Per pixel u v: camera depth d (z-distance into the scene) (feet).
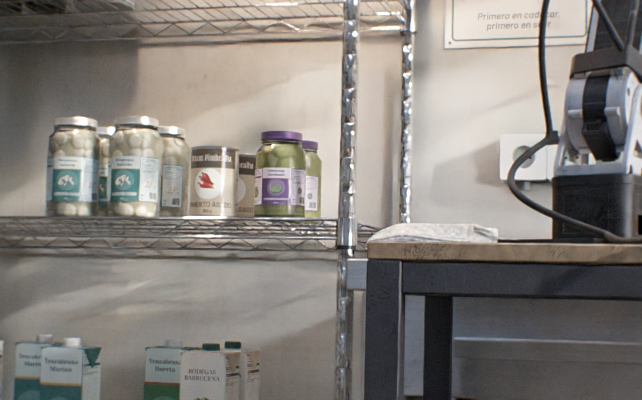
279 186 5.919
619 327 4.873
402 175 7.059
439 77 7.165
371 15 7.247
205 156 6.032
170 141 6.510
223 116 7.499
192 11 7.299
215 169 6.022
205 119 7.528
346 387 5.655
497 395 4.976
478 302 5.027
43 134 7.810
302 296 7.275
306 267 7.283
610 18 4.164
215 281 7.425
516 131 7.022
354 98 5.766
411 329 5.091
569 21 6.983
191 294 7.459
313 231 6.499
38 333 7.706
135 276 7.565
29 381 6.542
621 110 3.883
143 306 7.535
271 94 7.429
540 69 3.920
